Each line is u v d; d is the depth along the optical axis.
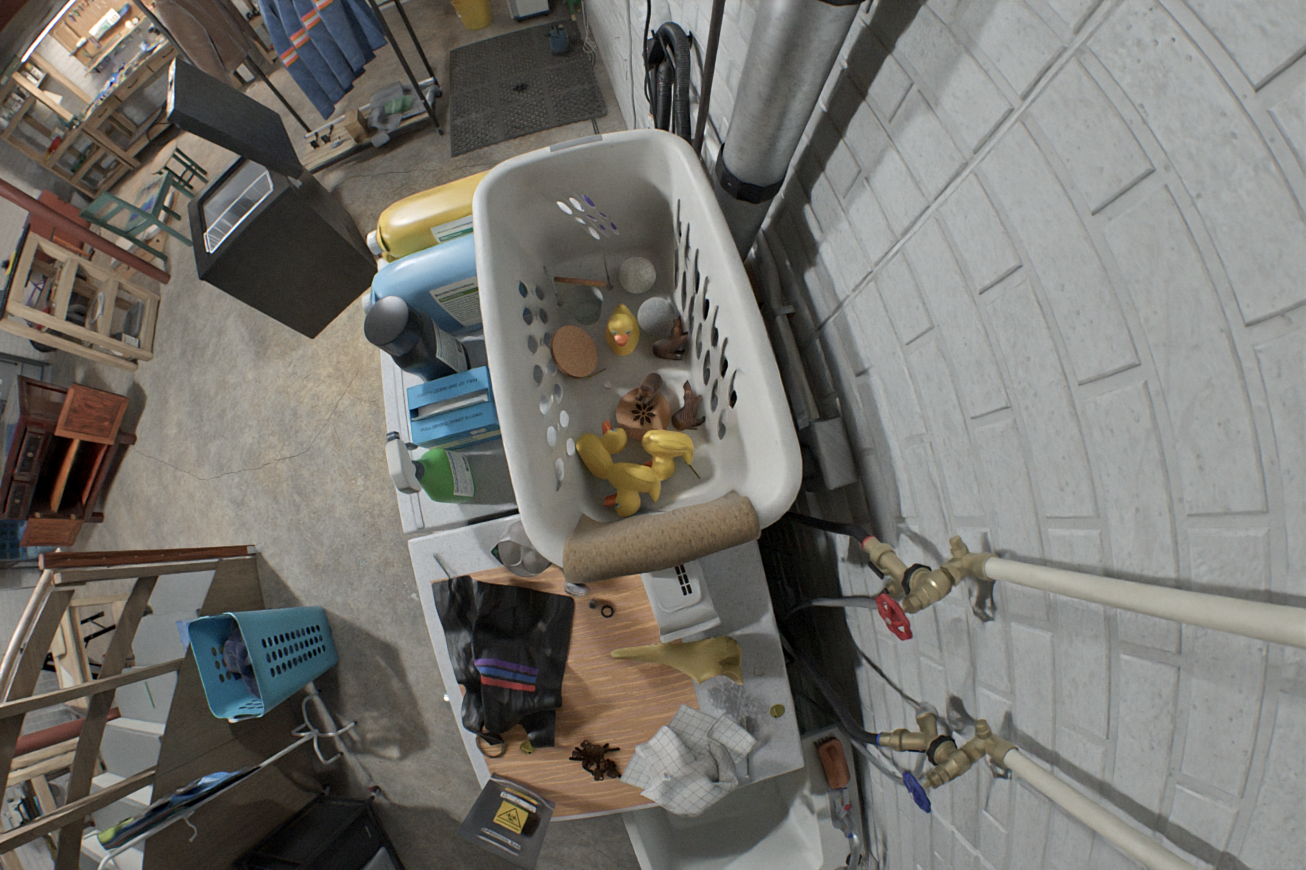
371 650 1.729
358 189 2.042
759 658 0.805
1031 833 0.310
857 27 0.340
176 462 1.836
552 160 0.616
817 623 1.103
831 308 0.665
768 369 0.558
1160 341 0.176
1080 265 0.226
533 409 0.614
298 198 1.252
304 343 1.918
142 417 1.874
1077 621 0.284
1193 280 0.138
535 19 2.238
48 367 1.892
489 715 0.718
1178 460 0.177
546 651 0.803
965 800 0.462
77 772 0.494
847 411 0.707
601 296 0.849
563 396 0.776
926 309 0.442
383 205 2.020
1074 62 0.152
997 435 0.373
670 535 0.522
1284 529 0.096
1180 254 0.142
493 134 2.060
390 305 0.606
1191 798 0.125
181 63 0.696
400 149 2.076
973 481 0.426
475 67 2.154
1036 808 0.311
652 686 0.797
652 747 0.762
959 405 0.428
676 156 0.619
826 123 0.488
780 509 0.535
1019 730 0.361
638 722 0.787
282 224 1.285
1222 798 0.099
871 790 0.851
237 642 1.286
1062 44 0.152
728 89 0.745
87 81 1.221
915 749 0.442
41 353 1.857
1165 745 0.166
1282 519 0.098
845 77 0.411
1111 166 0.167
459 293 0.709
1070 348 0.260
